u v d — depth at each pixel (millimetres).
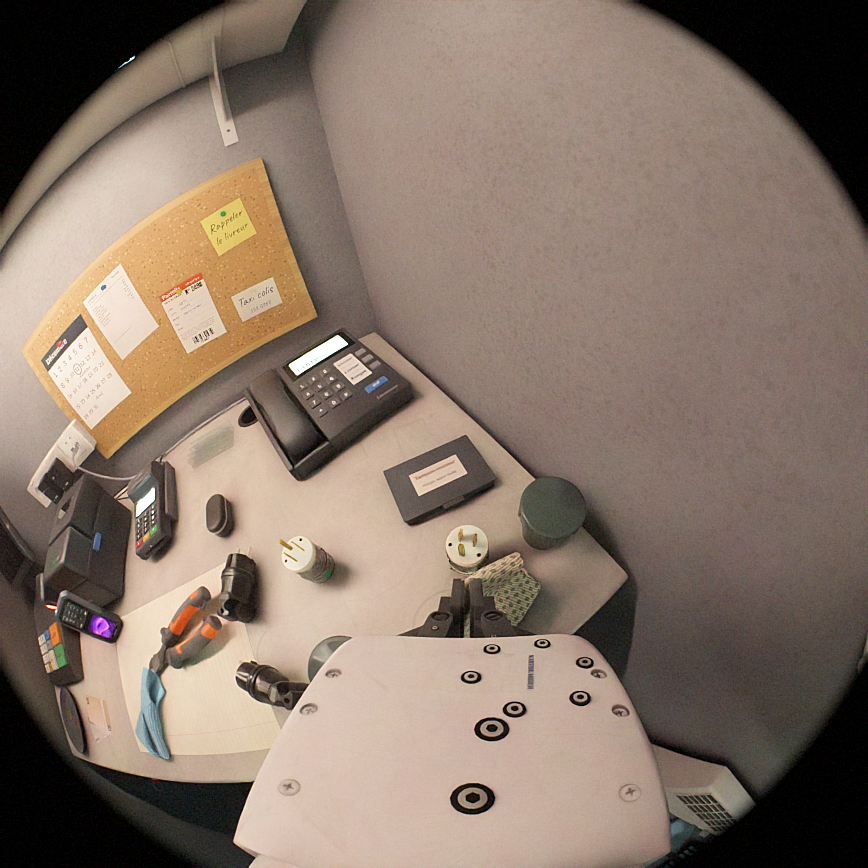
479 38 56
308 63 157
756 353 78
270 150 268
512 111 102
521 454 362
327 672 71
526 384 280
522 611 223
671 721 232
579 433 244
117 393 341
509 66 70
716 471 128
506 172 147
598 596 225
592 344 182
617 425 198
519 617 221
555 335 211
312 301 507
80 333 228
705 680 159
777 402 75
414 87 128
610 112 62
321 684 64
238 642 232
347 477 361
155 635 225
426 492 314
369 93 164
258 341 483
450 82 106
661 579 209
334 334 472
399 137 195
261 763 137
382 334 628
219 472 403
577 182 113
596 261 141
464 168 172
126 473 438
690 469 148
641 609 254
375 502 332
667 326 123
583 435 240
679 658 203
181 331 375
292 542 235
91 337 250
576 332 190
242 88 144
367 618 248
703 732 149
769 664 76
